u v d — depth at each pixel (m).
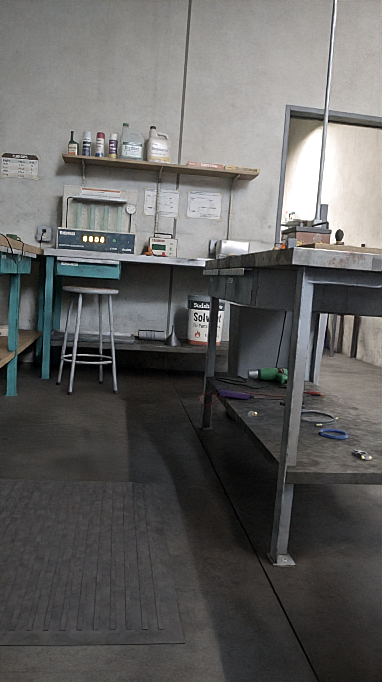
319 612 1.256
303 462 1.517
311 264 1.356
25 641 1.077
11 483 1.870
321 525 1.732
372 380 4.679
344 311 1.832
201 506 1.819
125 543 1.508
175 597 1.276
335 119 4.538
